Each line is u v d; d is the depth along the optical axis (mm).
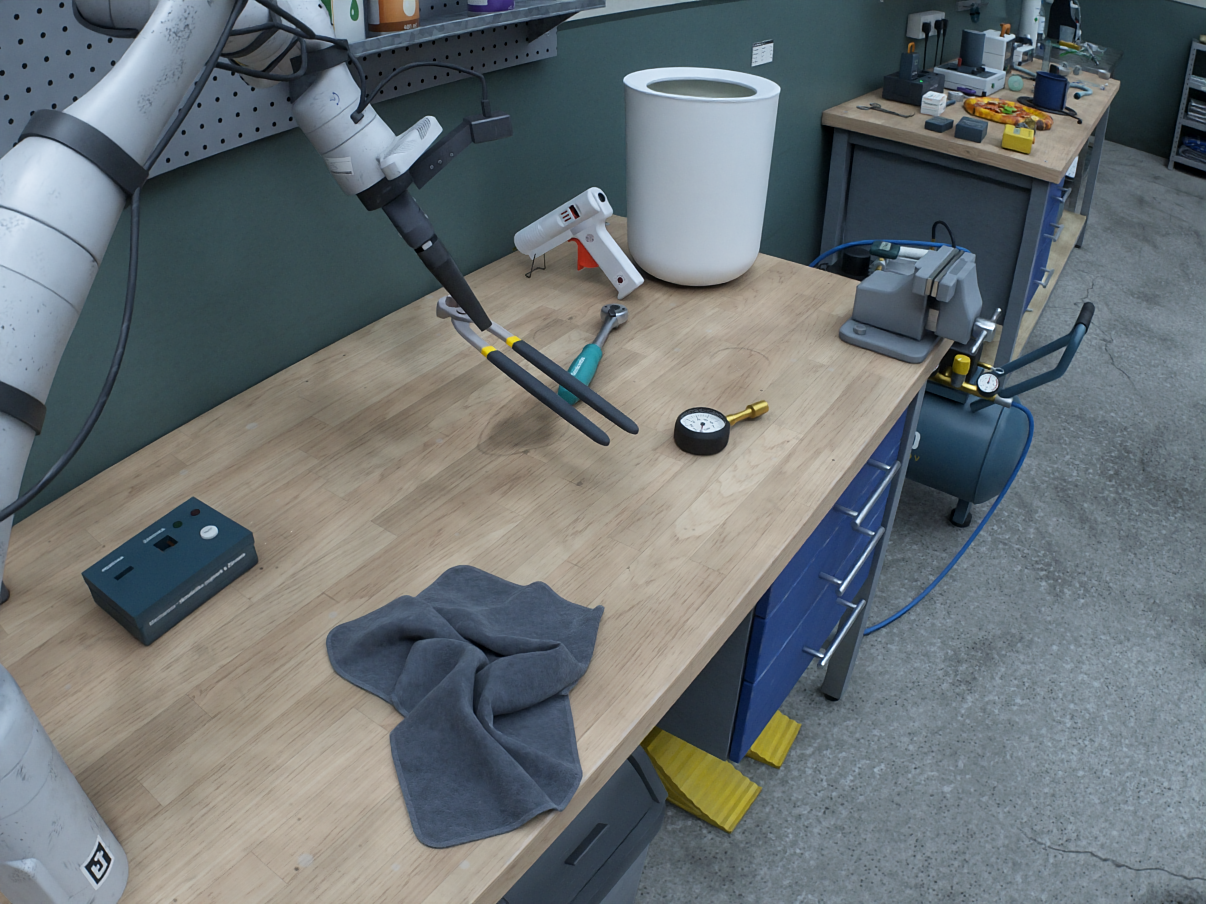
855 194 2576
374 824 624
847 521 1289
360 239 1227
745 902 1433
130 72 438
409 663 727
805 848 1522
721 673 1189
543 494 962
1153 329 3335
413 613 763
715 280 1364
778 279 1431
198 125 922
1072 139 2418
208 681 731
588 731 704
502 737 662
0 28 680
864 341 1235
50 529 891
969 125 2258
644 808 1160
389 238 1273
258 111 983
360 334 1264
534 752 660
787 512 939
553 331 1271
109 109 432
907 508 2357
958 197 2387
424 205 1308
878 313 1250
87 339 919
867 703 1808
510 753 660
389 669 751
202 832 603
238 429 1061
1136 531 2255
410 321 1297
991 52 3112
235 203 1031
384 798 644
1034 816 1537
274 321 1149
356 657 754
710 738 1271
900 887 1437
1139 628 1945
